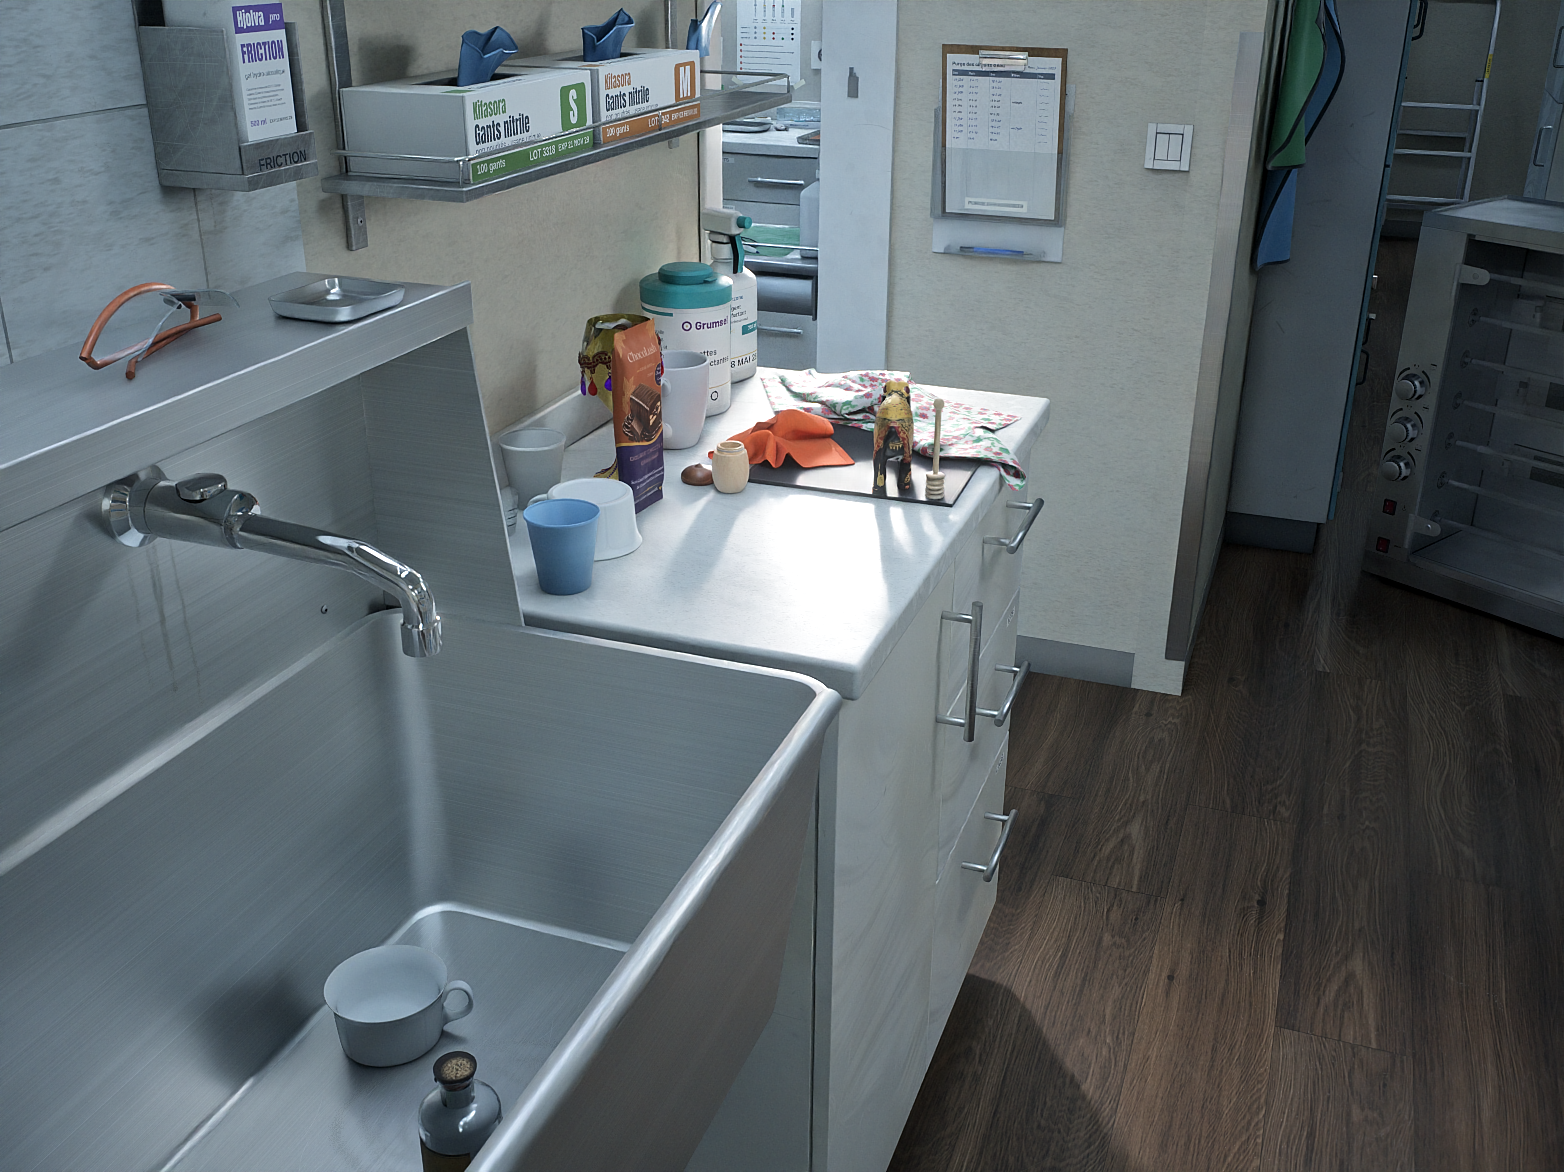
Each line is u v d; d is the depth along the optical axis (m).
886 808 1.536
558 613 1.373
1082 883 2.538
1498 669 3.274
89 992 1.068
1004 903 2.485
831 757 1.336
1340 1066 2.138
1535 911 2.475
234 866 1.202
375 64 1.363
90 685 1.060
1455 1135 2.017
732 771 1.304
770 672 1.270
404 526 1.349
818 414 1.880
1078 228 2.862
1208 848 2.636
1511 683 3.214
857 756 1.396
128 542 1.064
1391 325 6.031
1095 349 2.938
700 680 1.290
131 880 1.101
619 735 1.333
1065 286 2.912
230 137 1.089
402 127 1.282
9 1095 1.007
